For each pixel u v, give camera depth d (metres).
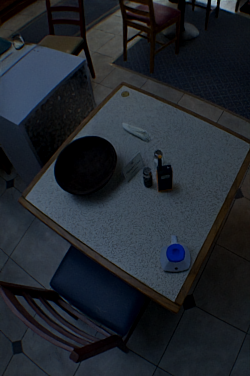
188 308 1.542
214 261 1.687
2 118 1.007
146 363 1.378
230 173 1.076
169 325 1.488
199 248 0.924
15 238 1.615
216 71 2.557
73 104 1.270
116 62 2.513
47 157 1.248
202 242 0.935
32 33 2.779
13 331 1.349
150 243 0.916
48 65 1.161
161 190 1.003
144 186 1.014
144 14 1.980
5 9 3.037
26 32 2.796
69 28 2.827
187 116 1.197
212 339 1.472
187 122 1.180
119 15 3.008
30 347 1.325
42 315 0.802
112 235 0.916
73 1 3.222
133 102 1.213
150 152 1.088
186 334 1.473
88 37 2.727
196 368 1.390
